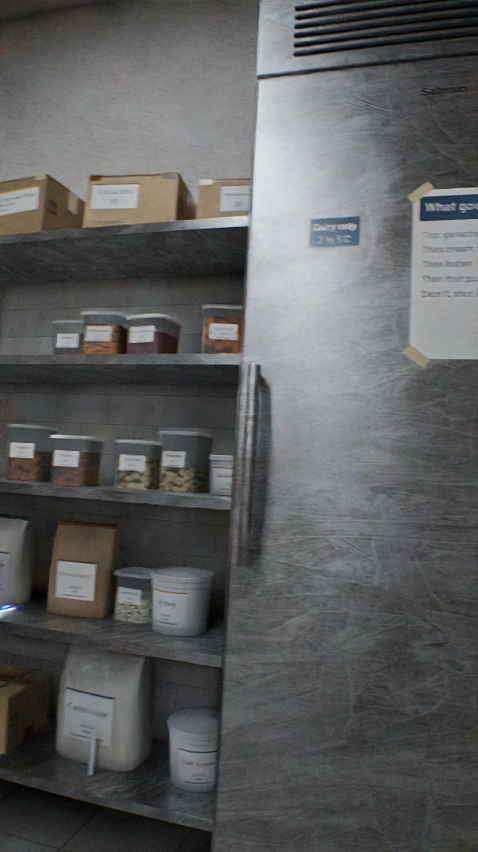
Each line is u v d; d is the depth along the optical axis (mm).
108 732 1610
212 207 1625
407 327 1003
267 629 1021
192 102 2009
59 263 1874
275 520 1035
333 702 979
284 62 1115
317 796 971
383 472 992
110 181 1698
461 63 1017
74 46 2174
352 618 984
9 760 1616
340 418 1020
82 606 1698
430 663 943
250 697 1018
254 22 1973
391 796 939
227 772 1017
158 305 1965
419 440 980
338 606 992
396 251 1019
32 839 1600
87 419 1999
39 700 1816
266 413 1057
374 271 1027
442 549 955
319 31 1099
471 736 915
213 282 1918
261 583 1032
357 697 969
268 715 1007
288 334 1059
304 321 1053
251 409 1002
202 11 2034
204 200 1631
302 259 1065
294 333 1056
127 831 1676
